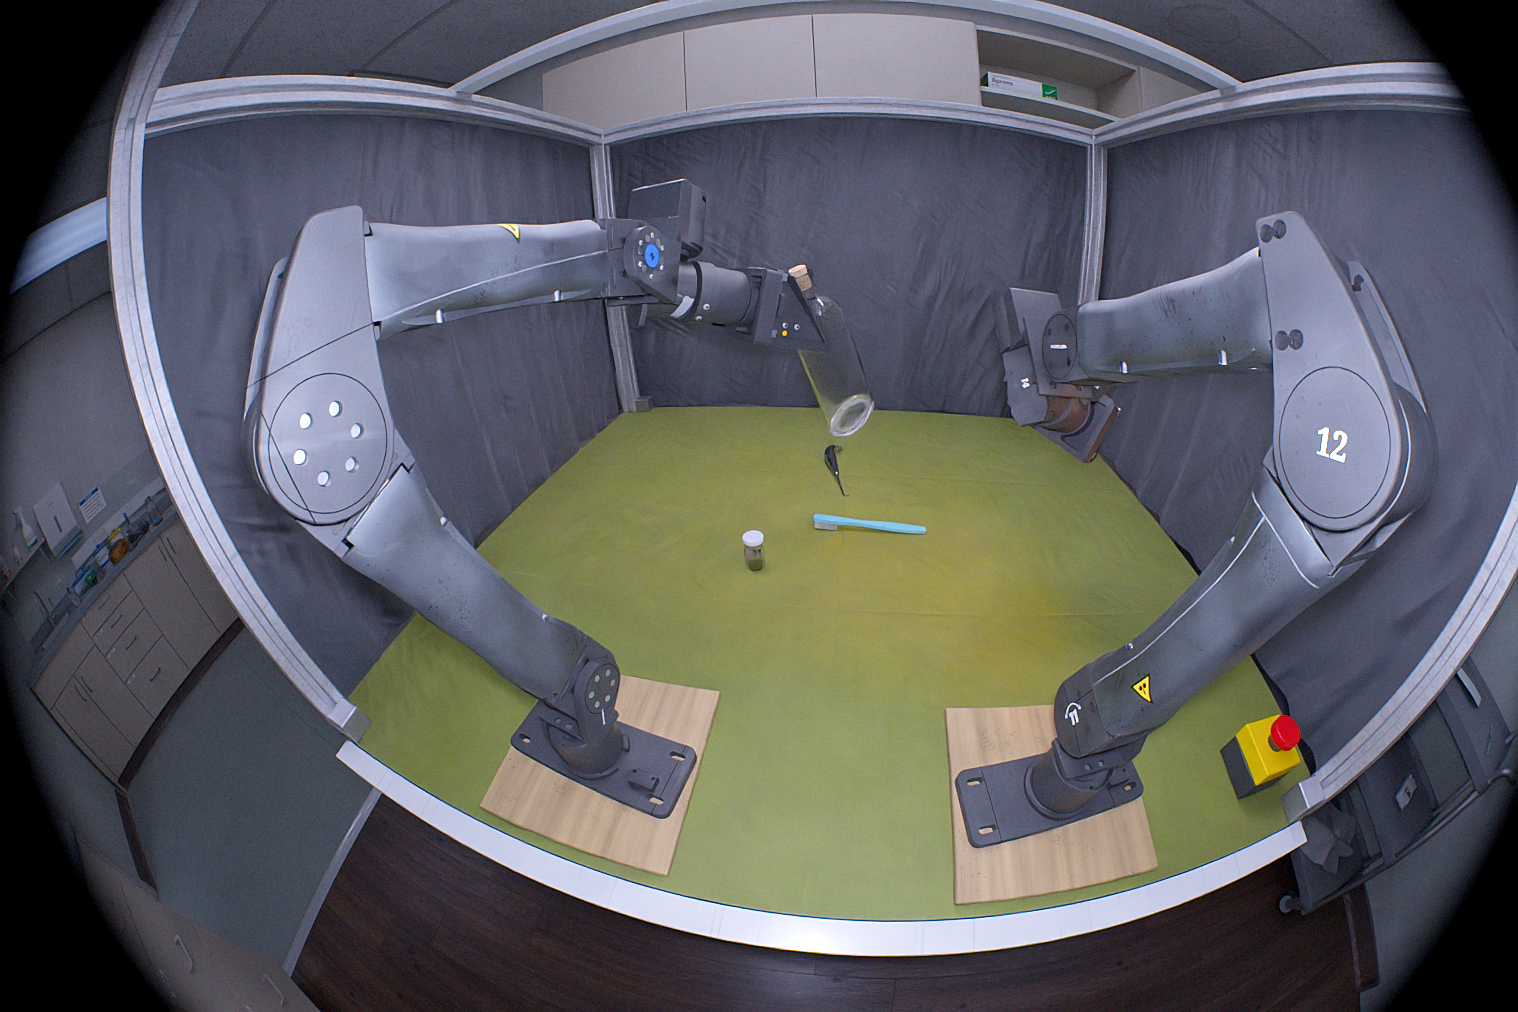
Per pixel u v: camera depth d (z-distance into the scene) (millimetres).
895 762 367
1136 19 592
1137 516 673
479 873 806
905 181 825
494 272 185
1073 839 260
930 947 216
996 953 637
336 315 104
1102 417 383
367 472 131
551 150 710
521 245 196
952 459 881
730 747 390
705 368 1152
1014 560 602
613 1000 570
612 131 787
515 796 318
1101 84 881
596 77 985
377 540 147
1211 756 283
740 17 1038
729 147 840
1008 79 878
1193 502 555
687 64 956
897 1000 579
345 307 106
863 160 821
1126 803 272
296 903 440
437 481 590
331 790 866
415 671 441
